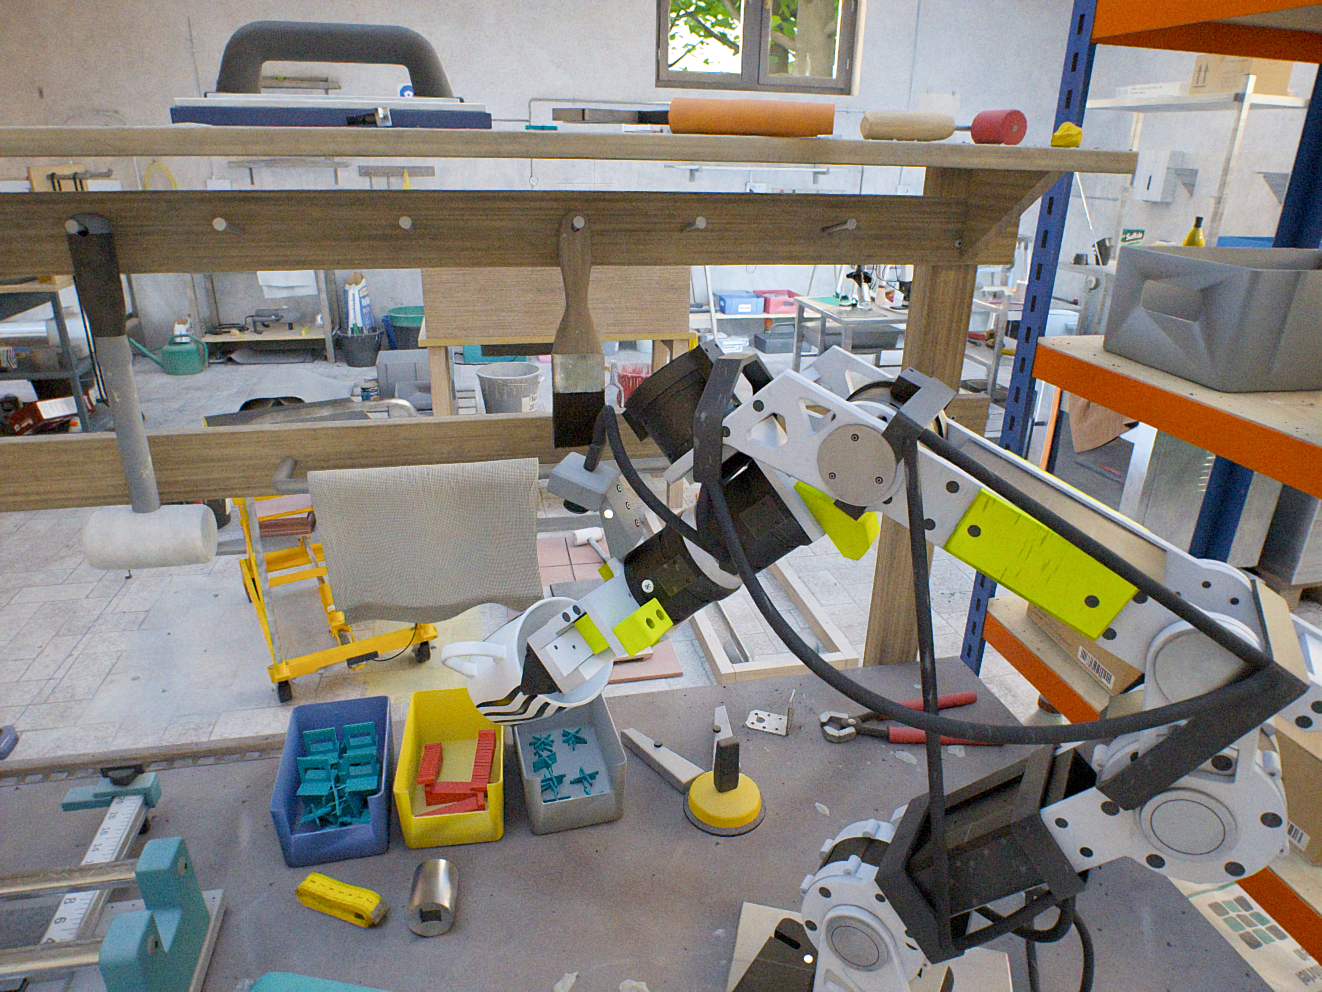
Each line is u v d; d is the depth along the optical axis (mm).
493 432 856
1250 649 349
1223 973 687
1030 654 1061
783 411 438
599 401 816
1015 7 6384
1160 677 380
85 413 3861
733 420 455
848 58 6408
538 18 5721
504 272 3050
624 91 6019
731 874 782
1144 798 400
